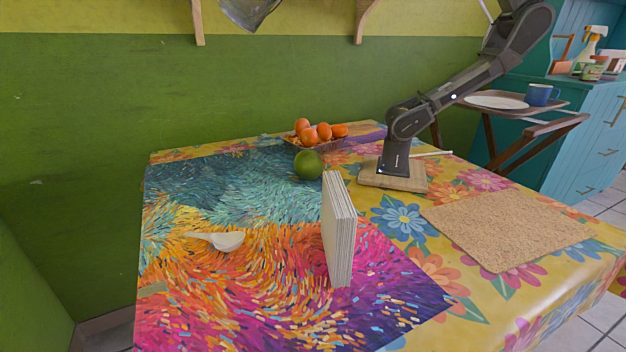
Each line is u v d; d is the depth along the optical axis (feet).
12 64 2.135
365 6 3.053
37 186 2.553
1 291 2.312
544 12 1.580
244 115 3.157
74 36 2.225
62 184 2.637
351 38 3.347
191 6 2.380
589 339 3.553
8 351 2.239
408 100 2.066
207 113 2.961
